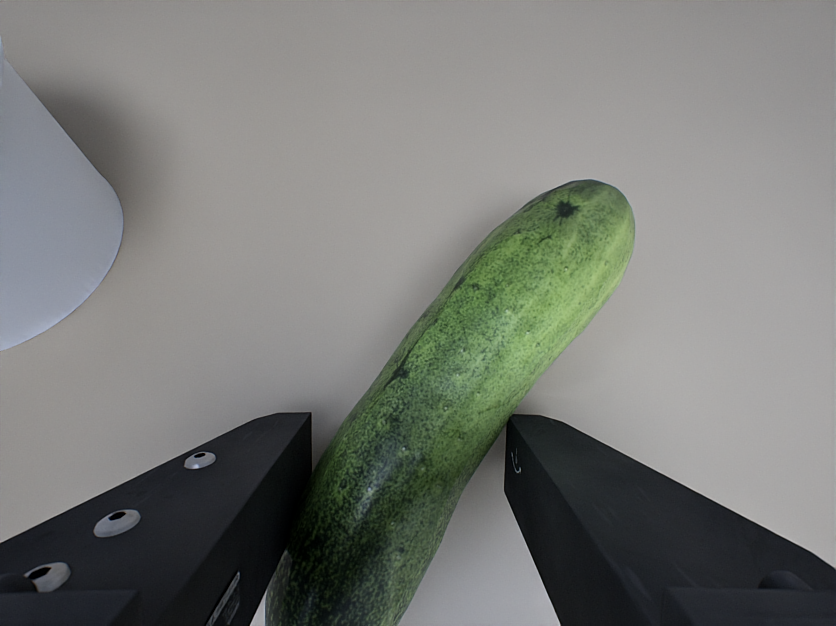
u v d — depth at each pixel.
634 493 0.074
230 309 0.144
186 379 0.133
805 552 0.059
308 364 0.139
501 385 0.104
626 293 0.160
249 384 0.134
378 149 0.179
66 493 0.118
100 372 0.132
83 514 0.065
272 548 0.082
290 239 0.157
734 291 0.164
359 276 0.153
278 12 0.210
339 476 0.092
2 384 0.128
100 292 0.143
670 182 0.185
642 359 0.149
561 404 0.140
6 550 0.056
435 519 0.094
